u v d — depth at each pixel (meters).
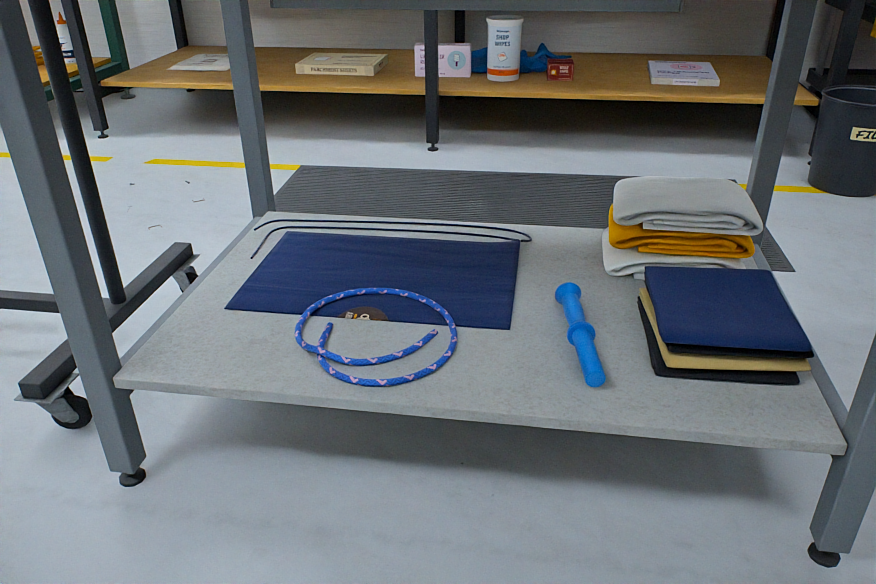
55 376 1.140
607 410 0.909
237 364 1.008
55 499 1.056
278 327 1.093
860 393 0.829
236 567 0.945
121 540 0.987
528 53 2.920
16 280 1.663
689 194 1.195
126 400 1.026
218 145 2.543
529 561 0.947
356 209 2.004
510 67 2.470
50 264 0.892
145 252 1.785
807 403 0.916
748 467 1.096
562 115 2.829
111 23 2.991
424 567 0.941
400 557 0.956
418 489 1.064
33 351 1.401
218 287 1.207
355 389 0.954
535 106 2.952
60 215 0.861
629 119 2.768
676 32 2.862
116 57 3.060
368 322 1.103
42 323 1.493
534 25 2.934
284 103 3.045
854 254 1.727
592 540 0.977
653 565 0.939
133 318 1.506
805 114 2.799
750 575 0.924
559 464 1.107
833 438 0.858
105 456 1.050
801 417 0.892
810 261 1.698
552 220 1.920
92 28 3.238
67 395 1.173
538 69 2.627
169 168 2.335
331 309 1.134
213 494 1.060
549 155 2.403
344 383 0.966
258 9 3.079
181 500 1.051
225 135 2.649
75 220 0.889
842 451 0.853
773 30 2.751
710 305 1.012
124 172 2.306
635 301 1.149
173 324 1.105
